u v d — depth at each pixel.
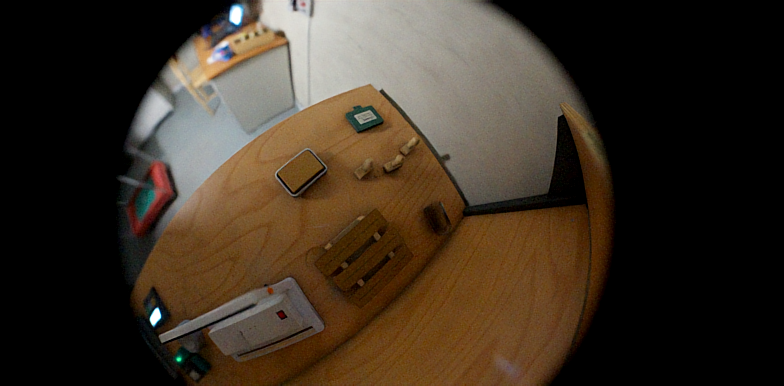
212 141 0.983
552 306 0.108
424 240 0.485
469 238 0.426
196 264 0.280
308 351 0.353
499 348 0.134
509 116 0.249
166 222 0.781
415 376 0.186
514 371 0.086
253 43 0.431
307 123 0.403
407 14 0.197
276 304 0.286
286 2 0.268
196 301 0.263
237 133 1.070
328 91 0.763
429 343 0.237
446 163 0.556
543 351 0.074
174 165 0.823
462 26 0.151
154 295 0.181
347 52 0.447
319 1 0.242
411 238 0.471
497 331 0.161
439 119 0.441
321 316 0.378
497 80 0.207
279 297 0.319
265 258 0.350
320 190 0.404
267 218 0.360
